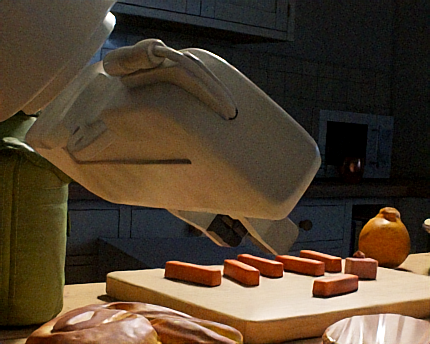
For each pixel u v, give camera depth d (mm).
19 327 657
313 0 3609
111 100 370
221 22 2835
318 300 738
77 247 2228
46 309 656
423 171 3864
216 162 329
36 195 635
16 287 634
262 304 707
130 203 474
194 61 313
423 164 3865
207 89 315
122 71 344
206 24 2792
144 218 2370
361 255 874
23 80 351
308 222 2771
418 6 3889
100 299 792
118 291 789
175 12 2702
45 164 635
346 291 781
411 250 3075
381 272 917
